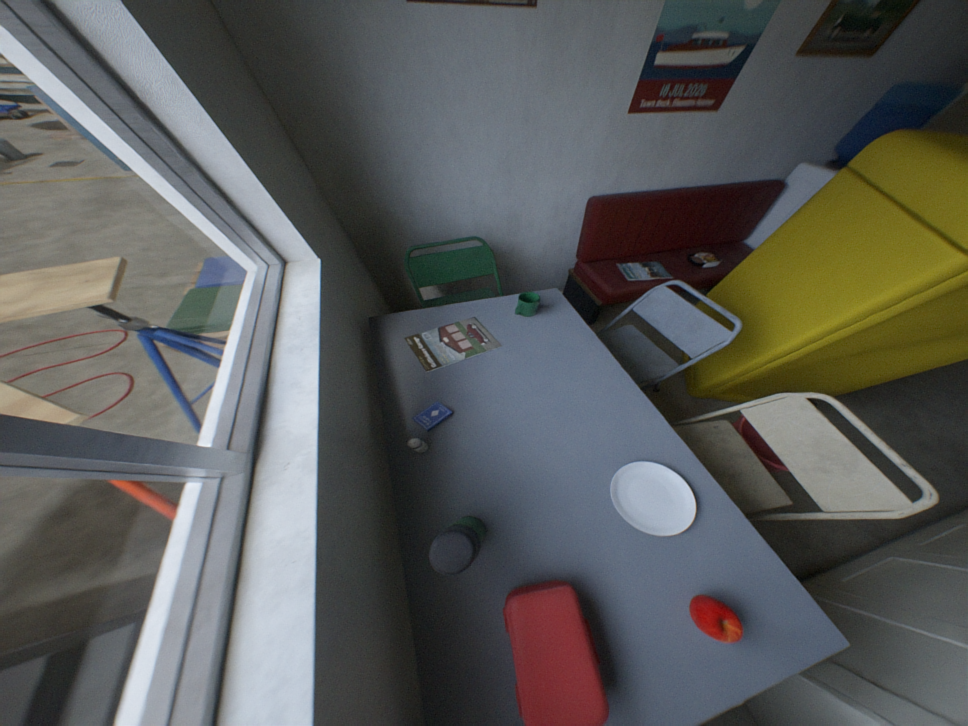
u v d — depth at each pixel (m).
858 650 0.704
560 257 1.944
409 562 0.603
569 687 0.452
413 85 0.981
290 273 0.803
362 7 0.808
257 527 0.412
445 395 0.868
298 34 0.821
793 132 1.542
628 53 1.056
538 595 0.524
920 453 1.494
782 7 1.053
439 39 0.901
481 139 1.183
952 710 0.527
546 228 1.689
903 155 0.902
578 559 0.614
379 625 0.495
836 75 1.328
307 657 0.331
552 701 0.442
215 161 0.592
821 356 1.140
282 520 0.418
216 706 0.306
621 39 1.016
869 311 0.884
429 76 0.972
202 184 0.597
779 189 1.736
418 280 1.360
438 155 1.194
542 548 0.625
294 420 0.519
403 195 1.303
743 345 1.340
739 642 0.539
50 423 0.259
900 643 0.690
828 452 0.802
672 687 0.500
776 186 1.716
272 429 0.507
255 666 0.325
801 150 1.665
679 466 0.748
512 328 1.060
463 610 0.557
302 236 0.789
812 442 0.832
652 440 0.792
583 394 0.883
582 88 1.116
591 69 1.070
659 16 0.986
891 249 0.850
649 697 0.492
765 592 0.587
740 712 0.917
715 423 1.127
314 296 0.742
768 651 0.532
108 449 0.293
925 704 0.549
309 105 0.958
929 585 0.847
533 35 0.948
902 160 0.897
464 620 0.548
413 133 1.103
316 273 0.806
